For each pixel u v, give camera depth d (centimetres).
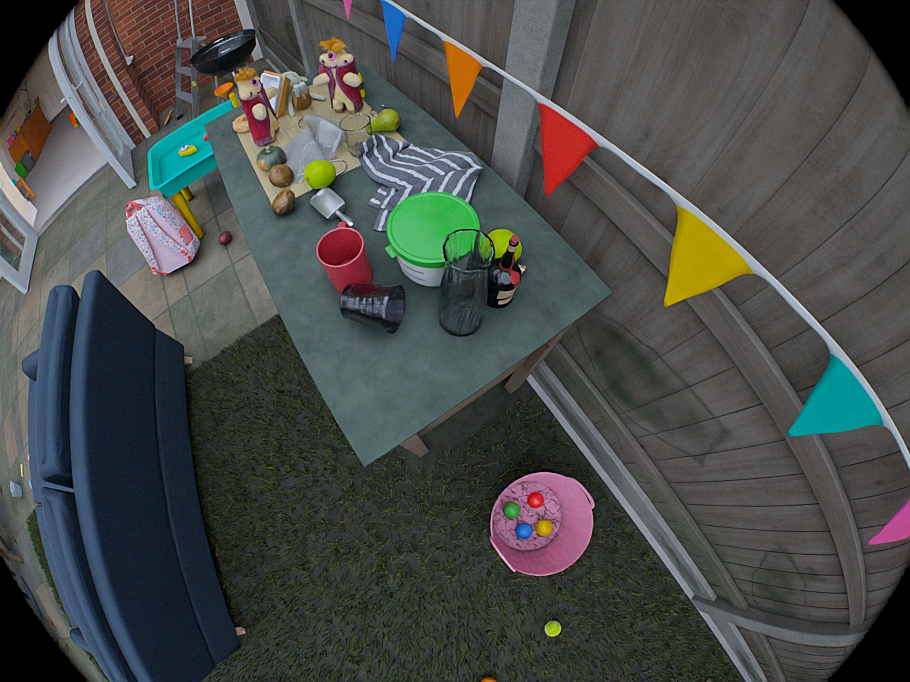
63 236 177.9
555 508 131.3
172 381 125.1
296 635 106.7
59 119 284.6
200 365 147.3
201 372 146.1
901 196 16.6
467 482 133.6
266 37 218.5
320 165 66.8
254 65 255.0
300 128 81.1
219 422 138.2
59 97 273.8
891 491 26.8
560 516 130.1
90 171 206.9
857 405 28.0
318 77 71.7
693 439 80.6
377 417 55.3
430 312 62.4
